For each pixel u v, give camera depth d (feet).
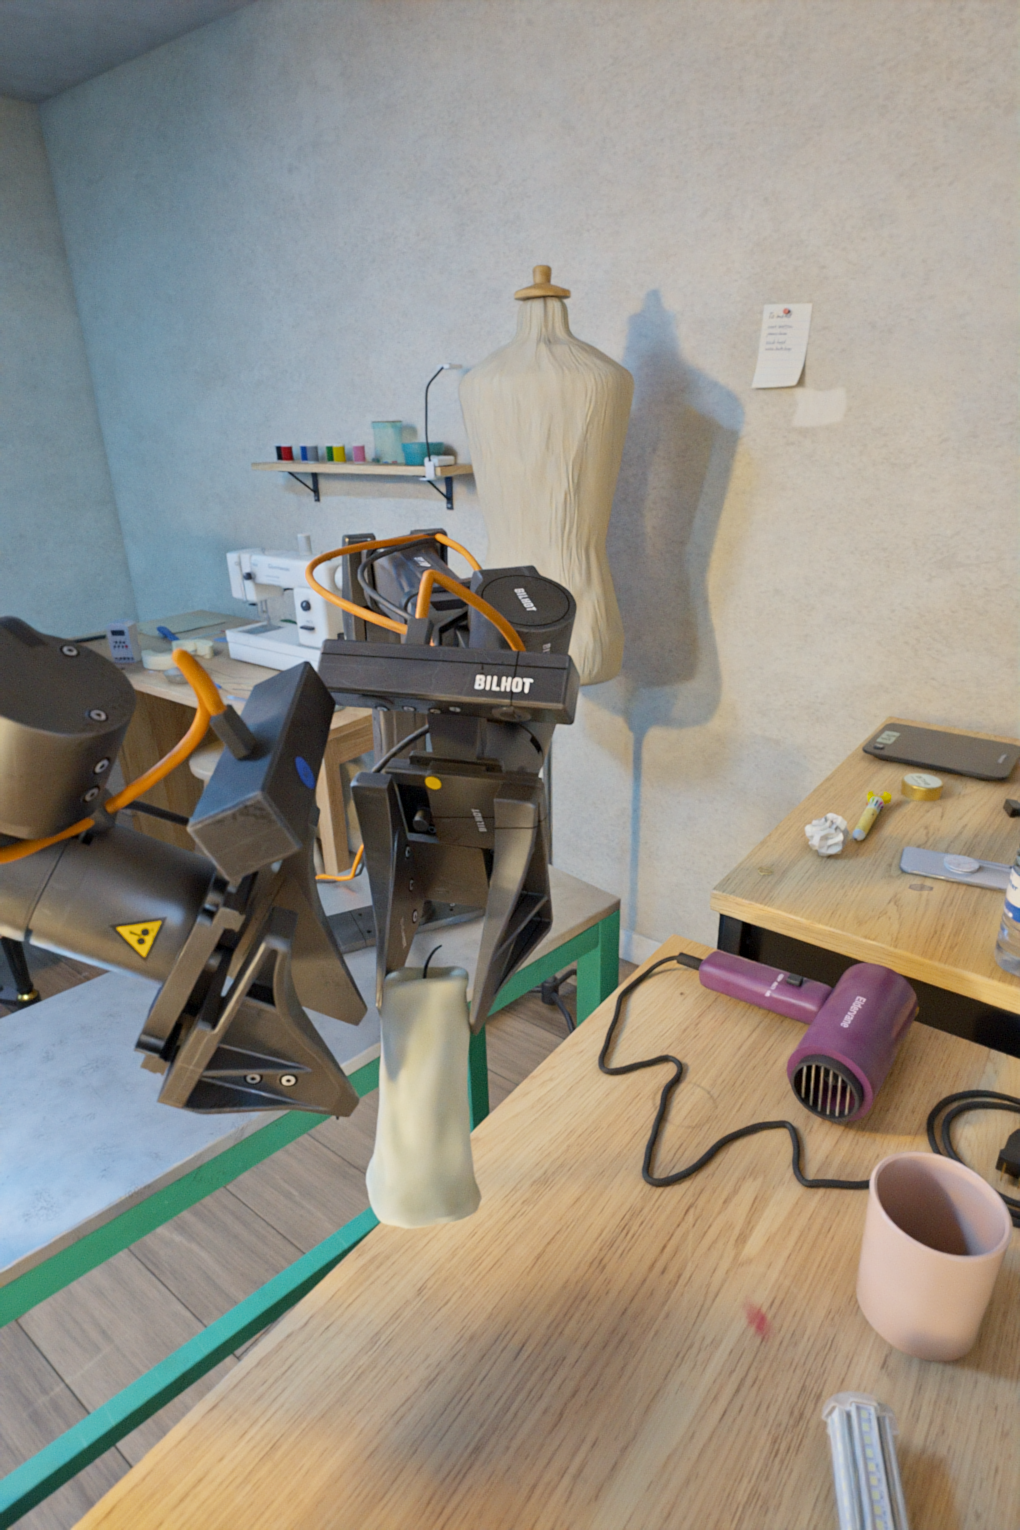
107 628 7.428
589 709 6.816
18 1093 2.509
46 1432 4.054
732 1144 2.433
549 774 6.003
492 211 5.935
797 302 4.952
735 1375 1.854
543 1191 2.302
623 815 6.954
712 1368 1.869
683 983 3.117
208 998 1.124
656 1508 1.634
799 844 3.802
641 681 6.434
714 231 5.101
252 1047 1.185
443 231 6.221
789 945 3.446
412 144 6.146
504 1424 1.776
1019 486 4.584
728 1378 1.849
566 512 4.993
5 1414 4.132
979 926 3.178
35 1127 2.386
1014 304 4.346
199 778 8.542
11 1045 2.703
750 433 5.354
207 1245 4.950
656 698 6.402
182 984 1.115
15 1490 3.247
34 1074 2.580
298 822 0.959
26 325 8.925
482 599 1.407
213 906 1.091
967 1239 1.970
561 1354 1.904
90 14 6.707
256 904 1.181
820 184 4.693
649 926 7.168
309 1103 1.256
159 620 9.068
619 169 5.320
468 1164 1.350
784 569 5.501
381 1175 1.339
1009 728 4.997
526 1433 1.759
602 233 5.515
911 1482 1.663
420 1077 1.324
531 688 1.254
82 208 8.673
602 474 4.922
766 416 5.262
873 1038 2.496
